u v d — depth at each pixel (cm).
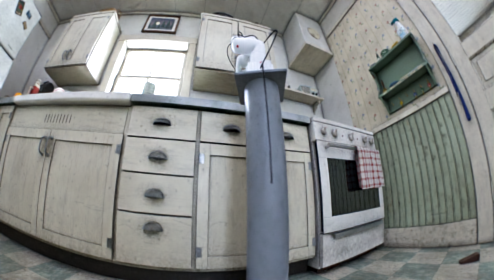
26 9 57.5
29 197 56.6
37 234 52.8
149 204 74.7
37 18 74.5
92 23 126.4
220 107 93.0
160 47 179.5
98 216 67.3
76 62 111.1
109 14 132.8
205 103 91.5
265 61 68.6
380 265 67.7
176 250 71.8
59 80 122.6
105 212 68.2
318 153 96.6
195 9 188.6
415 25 65.2
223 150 90.0
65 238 58.4
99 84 143.5
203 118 92.3
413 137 82.1
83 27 122.0
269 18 199.2
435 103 61.9
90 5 149.0
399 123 94.6
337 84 168.8
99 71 139.2
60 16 143.1
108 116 82.3
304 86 185.5
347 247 85.5
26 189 56.8
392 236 90.2
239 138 93.8
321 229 87.8
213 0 177.8
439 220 54.7
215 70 139.7
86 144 74.4
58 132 70.4
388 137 105.6
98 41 124.3
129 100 82.5
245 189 87.8
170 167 81.6
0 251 31.5
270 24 208.1
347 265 84.5
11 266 29.5
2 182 50.3
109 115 82.5
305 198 94.0
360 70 133.8
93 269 65.1
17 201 52.7
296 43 185.6
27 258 43.7
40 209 57.1
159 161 81.1
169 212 75.9
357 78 138.8
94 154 74.4
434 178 63.0
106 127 80.5
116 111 84.1
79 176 69.4
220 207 82.6
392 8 82.6
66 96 72.8
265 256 48.9
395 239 86.9
